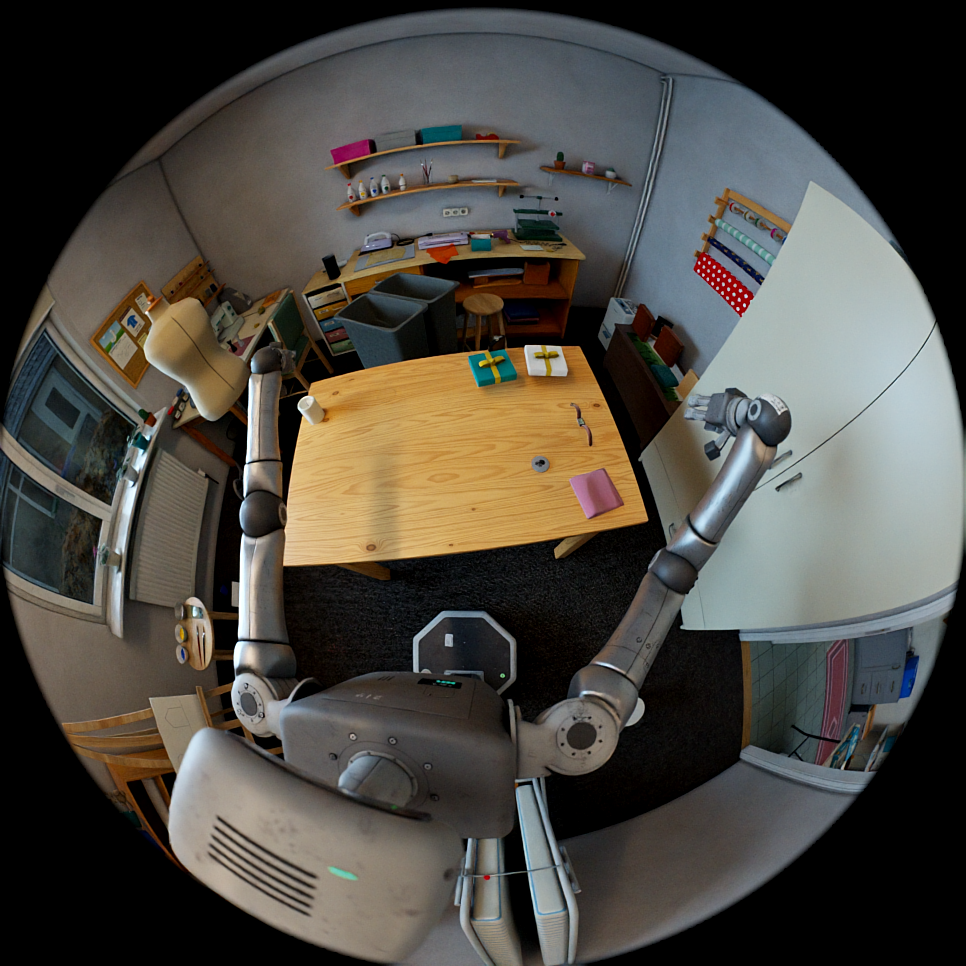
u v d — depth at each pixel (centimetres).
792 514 65.4
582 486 86.2
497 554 166.5
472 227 173.4
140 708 47.8
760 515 82.9
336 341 231.4
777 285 46.8
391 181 122.6
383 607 155.2
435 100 62.3
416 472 91.5
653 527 169.3
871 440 27.9
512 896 32.5
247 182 76.2
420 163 112.7
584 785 106.0
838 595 40.1
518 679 138.3
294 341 164.9
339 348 224.6
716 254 101.7
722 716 112.0
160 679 74.9
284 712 22.2
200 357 76.7
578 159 110.9
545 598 155.9
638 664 31.4
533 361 96.3
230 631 143.0
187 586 121.8
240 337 156.2
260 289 173.1
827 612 43.6
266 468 42.9
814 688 96.8
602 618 149.6
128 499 81.6
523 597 156.6
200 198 62.5
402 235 170.8
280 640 34.0
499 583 160.1
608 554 164.1
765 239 60.8
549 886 24.0
